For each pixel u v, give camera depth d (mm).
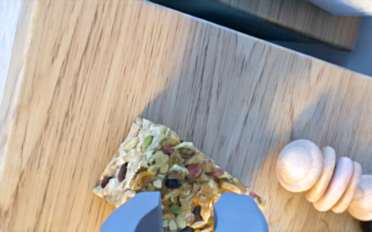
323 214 468
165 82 331
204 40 345
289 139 419
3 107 285
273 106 399
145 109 326
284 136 414
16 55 280
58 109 289
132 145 308
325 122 444
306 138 432
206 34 345
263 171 406
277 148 411
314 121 435
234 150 382
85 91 297
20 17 284
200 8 580
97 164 311
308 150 389
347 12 548
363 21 638
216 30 350
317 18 564
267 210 418
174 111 340
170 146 296
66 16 282
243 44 368
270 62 388
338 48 610
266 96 392
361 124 479
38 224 295
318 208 423
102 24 296
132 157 301
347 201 424
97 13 293
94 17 292
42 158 289
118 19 302
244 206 255
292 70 405
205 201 323
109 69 305
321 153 386
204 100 355
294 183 389
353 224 502
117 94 311
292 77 407
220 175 322
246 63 373
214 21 661
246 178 395
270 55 387
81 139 302
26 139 281
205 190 320
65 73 288
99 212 319
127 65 312
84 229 314
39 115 283
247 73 375
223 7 539
